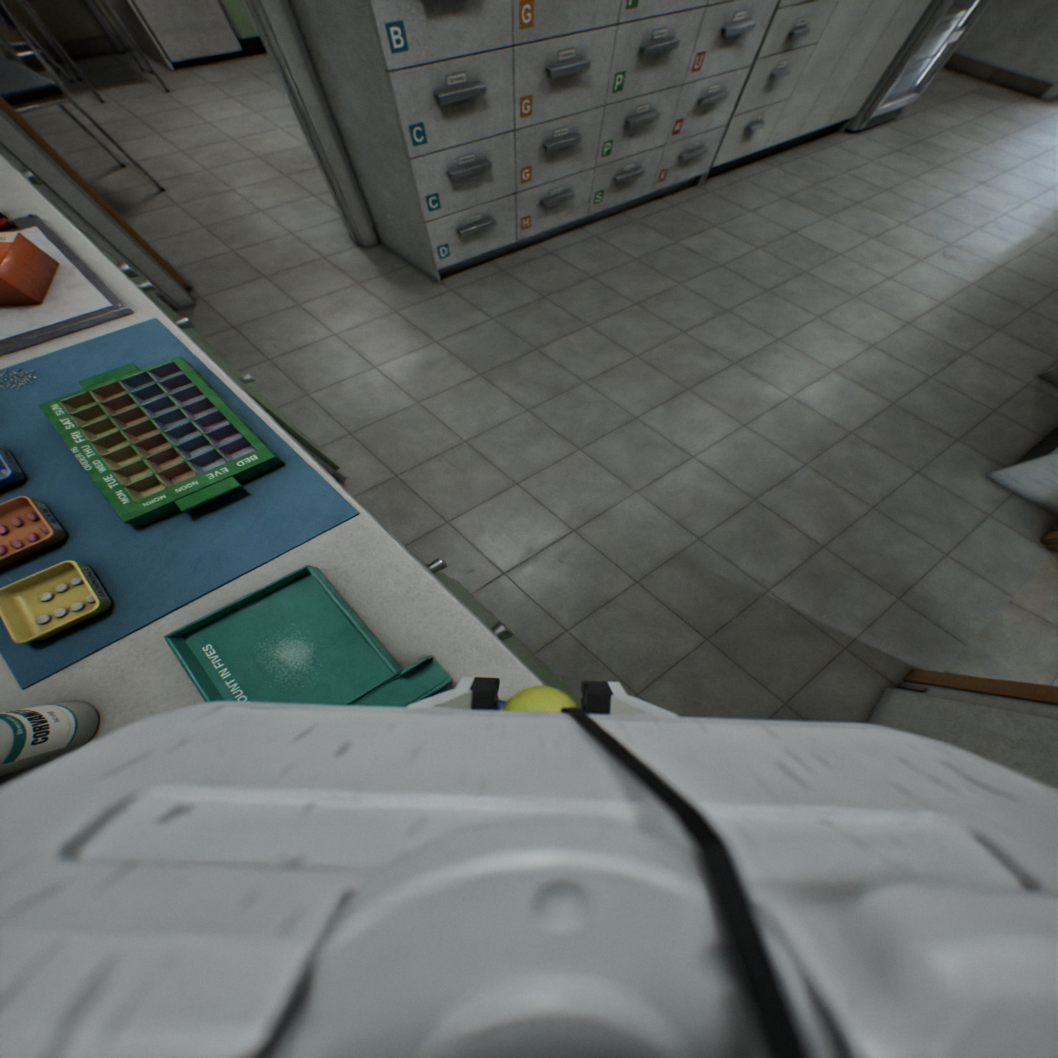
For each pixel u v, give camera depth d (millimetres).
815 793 72
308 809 65
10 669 364
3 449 447
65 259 586
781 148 2572
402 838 60
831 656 1249
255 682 361
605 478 1491
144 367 519
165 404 483
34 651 371
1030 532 1466
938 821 67
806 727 99
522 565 1334
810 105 2308
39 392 495
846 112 2551
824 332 1879
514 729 92
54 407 461
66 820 58
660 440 1576
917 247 2202
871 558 1396
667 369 1739
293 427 1180
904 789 74
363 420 1559
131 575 404
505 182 1664
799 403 1686
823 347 1836
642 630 1260
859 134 2741
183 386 502
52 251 592
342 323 1778
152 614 389
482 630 397
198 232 2007
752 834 63
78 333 542
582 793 69
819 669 1231
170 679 367
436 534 1369
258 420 491
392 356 1707
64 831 56
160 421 469
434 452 1510
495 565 1331
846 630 1286
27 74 1716
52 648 373
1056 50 2930
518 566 1332
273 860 55
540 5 1241
